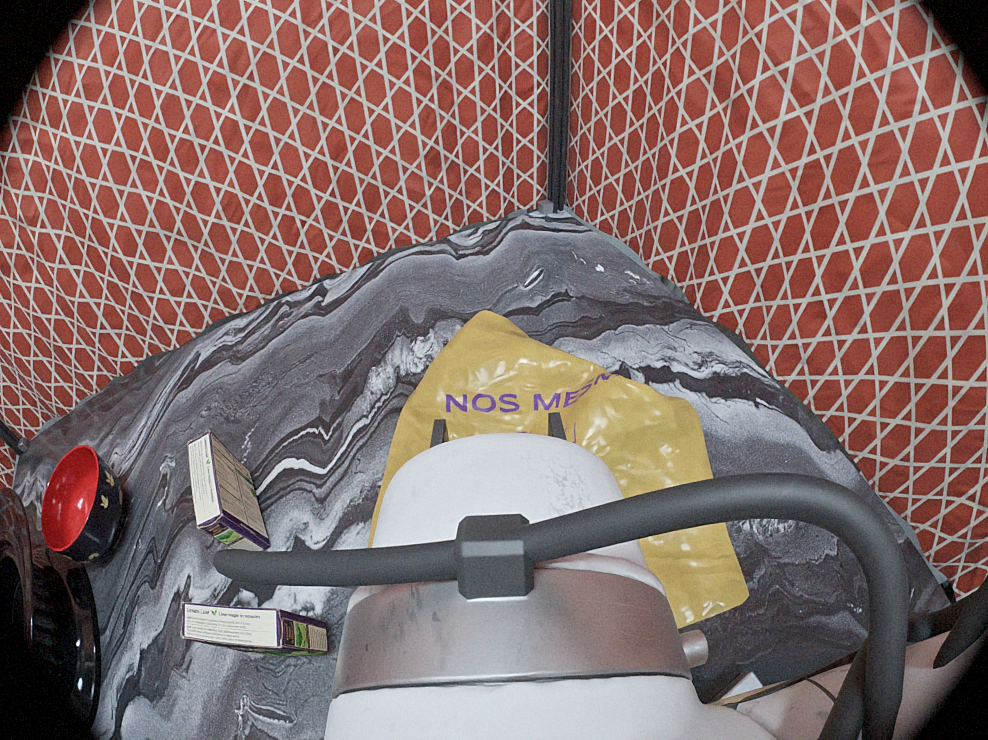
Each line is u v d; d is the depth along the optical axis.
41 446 0.325
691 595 0.243
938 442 0.202
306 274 0.506
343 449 0.347
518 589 0.056
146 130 0.268
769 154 0.285
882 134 0.174
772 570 0.253
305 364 0.418
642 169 0.455
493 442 0.110
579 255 0.535
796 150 0.262
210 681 0.194
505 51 0.425
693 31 0.277
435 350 0.425
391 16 0.328
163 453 0.338
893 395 0.248
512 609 0.055
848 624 0.203
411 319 0.459
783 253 0.328
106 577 0.231
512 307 0.466
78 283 0.306
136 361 0.428
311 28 0.297
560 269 0.514
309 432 0.359
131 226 0.319
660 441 0.286
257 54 0.289
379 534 0.096
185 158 0.315
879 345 0.255
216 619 0.178
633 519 0.050
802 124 0.243
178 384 0.404
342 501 0.313
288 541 0.287
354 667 0.053
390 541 0.089
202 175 0.343
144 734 0.133
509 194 0.594
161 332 0.422
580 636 0.051
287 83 0.326
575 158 0.552
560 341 0.428
